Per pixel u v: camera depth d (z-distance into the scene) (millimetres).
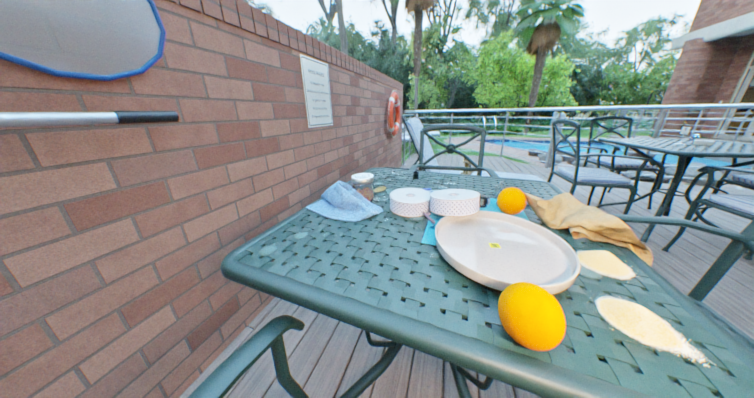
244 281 420
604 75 12015
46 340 566
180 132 806
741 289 1344
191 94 830
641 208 2459
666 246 1701
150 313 767
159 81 737
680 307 338
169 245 803
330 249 496
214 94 909
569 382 246
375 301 357
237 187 1045
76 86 577
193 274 890
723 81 7632
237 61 992
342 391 883
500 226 556
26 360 540
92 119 568
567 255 431
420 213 637
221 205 977
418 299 359
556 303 263
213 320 987
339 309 346
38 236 541
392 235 546
